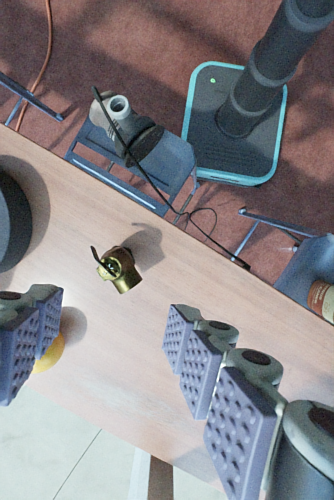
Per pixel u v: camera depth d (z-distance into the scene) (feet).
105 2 4.023
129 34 4.076
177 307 0.334
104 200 1.006
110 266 0.792
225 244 4.496
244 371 0.178
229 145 3.516
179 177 1.966
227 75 3.378
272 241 4.448
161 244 1.018
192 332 0.254
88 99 4.264
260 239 4.454
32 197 1.017
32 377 1.133
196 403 0.209
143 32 4.061
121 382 1.111
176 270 1.029
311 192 4.296
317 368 1.060
